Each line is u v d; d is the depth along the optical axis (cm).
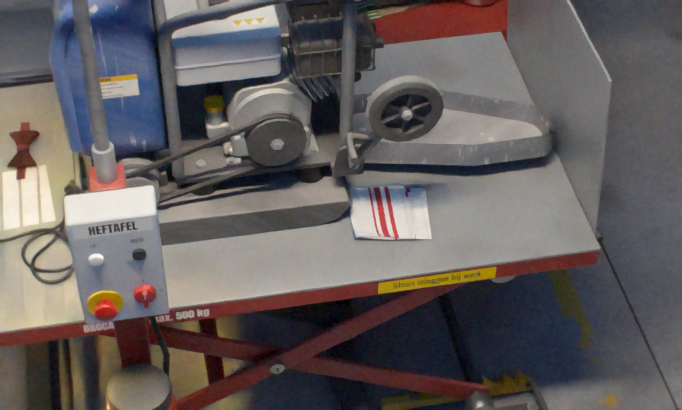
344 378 325.5
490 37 323.8
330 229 277.2
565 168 290.3
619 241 364.6
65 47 241.9
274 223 274.9
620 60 420.7
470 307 347.3
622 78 414.3
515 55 316.2
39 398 320.6
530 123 296.3
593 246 274.4
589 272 356.3
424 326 342.6
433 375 311.2
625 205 374.5
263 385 328.8
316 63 253.3
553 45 280.6
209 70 253.8
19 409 323.1
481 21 359.4
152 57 247.8
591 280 354.3
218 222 271.5
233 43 250.2
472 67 315.5
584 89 263.9
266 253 272.3
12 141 295.9
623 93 409.2
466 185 286.9
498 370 332.6
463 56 318.5
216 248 273.1
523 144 283.5
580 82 265.7
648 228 368.2
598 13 438.1
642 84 412.3
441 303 337.6
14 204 281.8
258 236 275.7
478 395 313.9
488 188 286.4
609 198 376.5
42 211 280.4
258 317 344.3
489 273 272.9
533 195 284.9
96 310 225.2
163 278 226.4
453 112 301.3
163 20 249.4
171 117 257.8
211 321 307.4
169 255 271.7
